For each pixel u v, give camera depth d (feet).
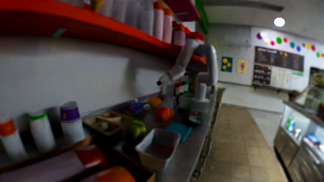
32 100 1.037
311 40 6.113
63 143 1.154
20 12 0.381
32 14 0.480
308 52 6.779
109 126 1.710
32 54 0.961
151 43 2.009
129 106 2.324
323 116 1.457
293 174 2.040
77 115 1.238
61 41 1.283
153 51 3.050
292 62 8.433
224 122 9.012
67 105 1.201
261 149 4.918
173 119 2.257
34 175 0.375
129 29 1.455
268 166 3.518
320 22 2.947
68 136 1.151
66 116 1.121
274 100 10.422
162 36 2.690
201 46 2.364
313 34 5.110
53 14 0.615
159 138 1.434
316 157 1.217
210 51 2.207
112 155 0.983
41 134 0.844
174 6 3.660
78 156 0.677
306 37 6.539
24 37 0.809
